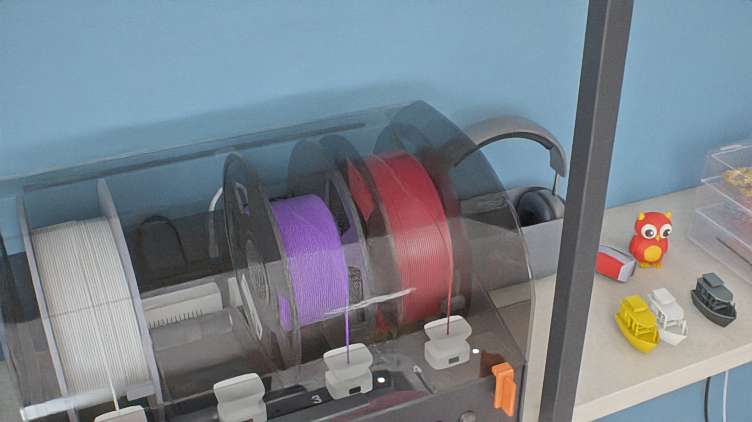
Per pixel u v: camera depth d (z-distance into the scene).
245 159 0.679
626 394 0.813
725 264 0.992
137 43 0.732
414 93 0.884
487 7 0.870
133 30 0.725
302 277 0.689
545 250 0.933
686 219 1.076
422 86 0.884
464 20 0.866
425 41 0.859
